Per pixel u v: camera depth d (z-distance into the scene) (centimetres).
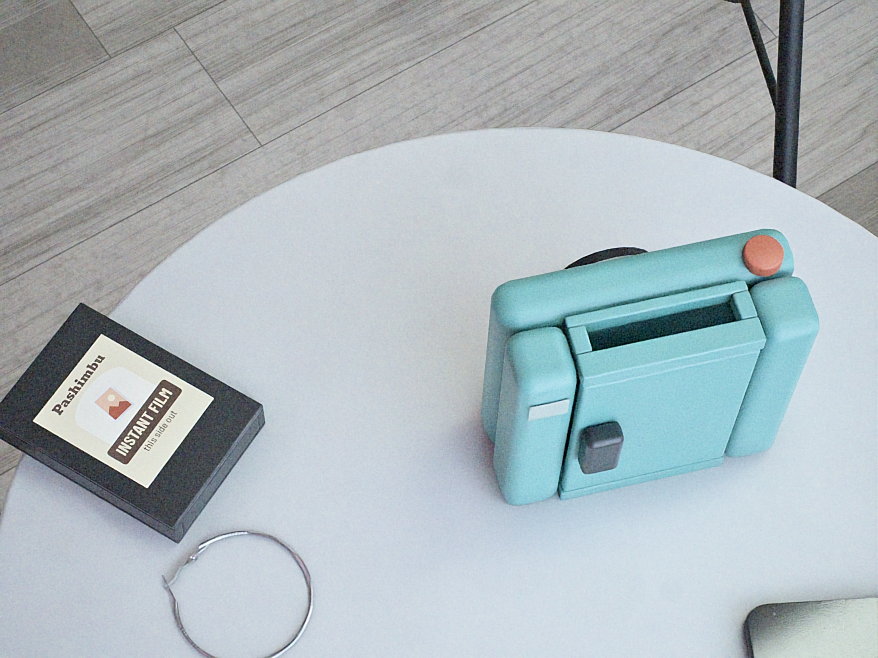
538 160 92.5
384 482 84.3
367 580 82.2
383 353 87.3
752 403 80.0
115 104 168.4
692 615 81.7
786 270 76.7
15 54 170.7
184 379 84.4
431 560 82.6
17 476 84.1
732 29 173.7
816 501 84.3
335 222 90.6
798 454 85.4
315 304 88.5
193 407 83.7
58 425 83.2
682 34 173.3
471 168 92.2
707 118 169.0
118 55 170.9
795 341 75.4
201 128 167.4
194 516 82.8
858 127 168.9
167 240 162.0
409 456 84.9
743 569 82.8
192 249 89.7
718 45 172.8
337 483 84.3
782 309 75.3
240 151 166.3
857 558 83.1
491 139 93.0
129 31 172.1
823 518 84.0
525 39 172.6
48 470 84.3
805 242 90.6
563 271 76.2
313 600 81.5
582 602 81.9
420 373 86.9
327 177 91.8
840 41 173.3
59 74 169.8
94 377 84.3
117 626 81.0
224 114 168.1
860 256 90.3
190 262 89.4
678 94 170.2
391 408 86.0
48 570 82.1
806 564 82.9
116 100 168.6
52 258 160.9
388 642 80.9
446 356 87.3
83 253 161.2
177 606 81.2
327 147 166.7
